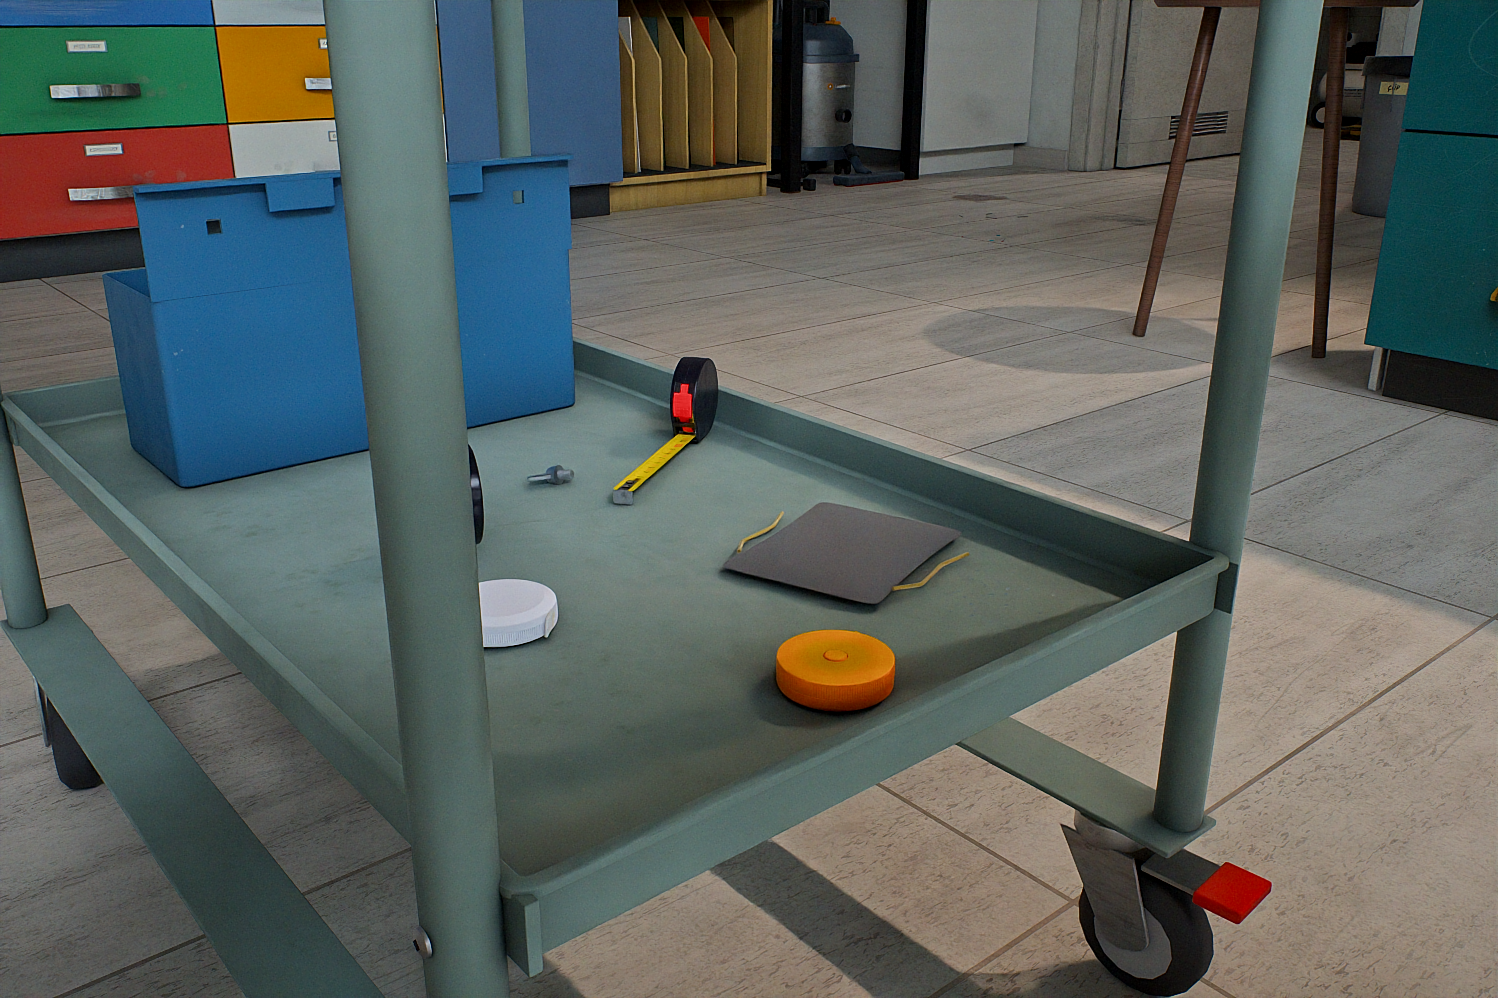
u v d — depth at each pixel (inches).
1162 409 69.50
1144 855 28.19
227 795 35.06
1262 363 23.17
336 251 31.06
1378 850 32.88
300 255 30.52
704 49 140.74
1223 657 25.29
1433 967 28.85
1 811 34.34
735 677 21.83
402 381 12.45
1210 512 24.25
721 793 16.78
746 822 17.31
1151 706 39.69
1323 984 28.33
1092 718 39.00
